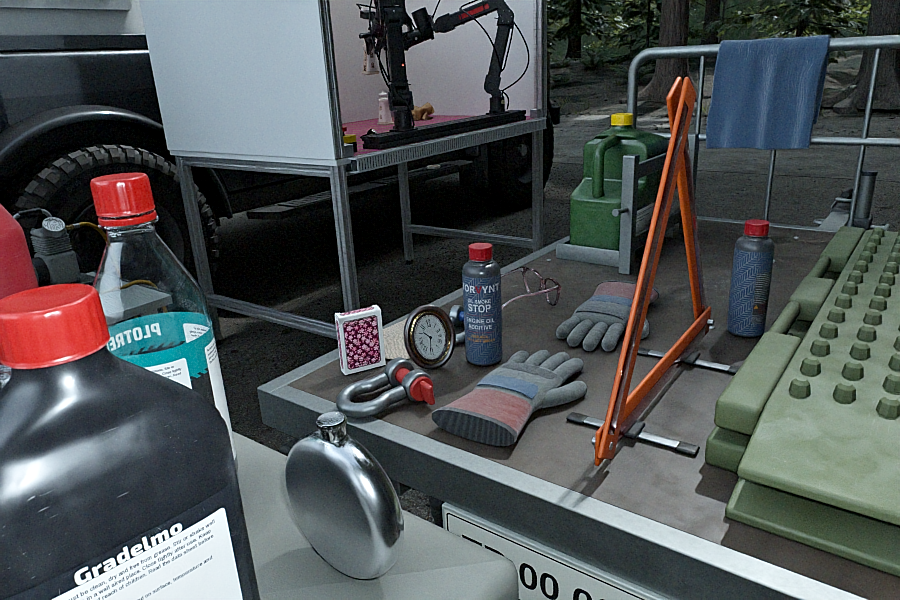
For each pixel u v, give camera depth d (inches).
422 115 122.42
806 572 22.94
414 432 32.76
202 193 108.46
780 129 62.68
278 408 37.43
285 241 168.66
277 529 18.59
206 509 12.15
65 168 90.99
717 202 185.52
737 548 24.19
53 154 94.25
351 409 33.98
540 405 33.63
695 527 25.35
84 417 10.48
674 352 35.37
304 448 15.99
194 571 12.20
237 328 113.95
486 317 38.11
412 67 130.50
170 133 95.09
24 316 9.84
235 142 87.35
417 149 88.03
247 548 13.30
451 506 30.88
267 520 18.98
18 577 10.07
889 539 23.25
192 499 11.89
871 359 30.48
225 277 142.14
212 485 12.18
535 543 28.27
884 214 164.23
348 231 82.42
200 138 91.41
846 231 50.67
